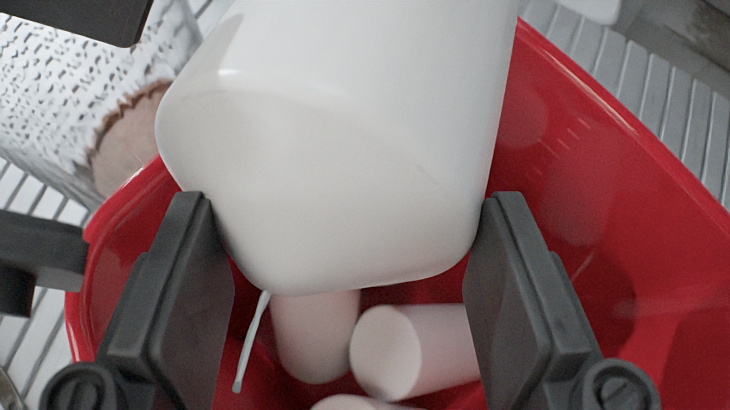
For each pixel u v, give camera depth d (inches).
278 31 2.94
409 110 2.85
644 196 9.30
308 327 13.47
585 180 10.63
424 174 2.92
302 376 15.44
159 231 3.03
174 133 3.33
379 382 13.63
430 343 13.20
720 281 8.76
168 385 2.56
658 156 8.31
